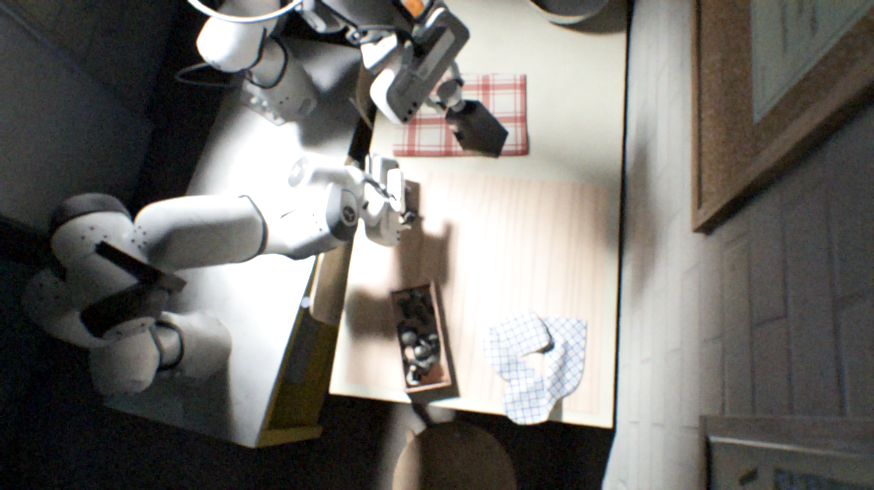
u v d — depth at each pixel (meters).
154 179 2.215
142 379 1.044
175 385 1.385
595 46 1.412
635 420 1.033
